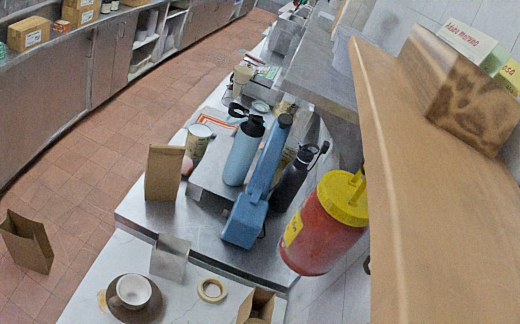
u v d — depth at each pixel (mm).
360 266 505
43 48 1384
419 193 131
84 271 1454
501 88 188
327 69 634
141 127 2537
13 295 1131
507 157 249
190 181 928
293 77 527
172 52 3579
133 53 3110
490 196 164
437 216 122
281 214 1046
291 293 816
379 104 201
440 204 131
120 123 2481
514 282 104
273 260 891
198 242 852
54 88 1741
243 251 881
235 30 5452
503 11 295
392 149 154
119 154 2217
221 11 4598
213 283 769
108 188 1949
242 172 936
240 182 967
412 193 128
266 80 1585
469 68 189
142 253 759
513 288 100
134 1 2197
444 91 206
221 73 3819
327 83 565
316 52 710
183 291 721
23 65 1315
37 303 1180
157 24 2948
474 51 208
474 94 199
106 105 2594
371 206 137
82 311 573
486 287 96
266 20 6890
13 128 1431
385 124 177
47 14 1499
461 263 103
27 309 1123
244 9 6031
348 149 662
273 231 977
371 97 208
